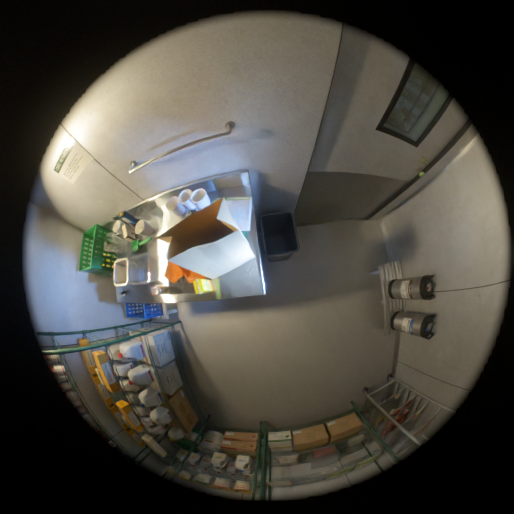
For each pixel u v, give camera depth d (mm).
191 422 832
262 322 1442
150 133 323
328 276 1517
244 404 1218
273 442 755
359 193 1063
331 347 1359
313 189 997
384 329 1197
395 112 903
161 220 751
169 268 689
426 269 911
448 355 385
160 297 661
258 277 675
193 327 1435
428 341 737
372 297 1449
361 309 1429
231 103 322
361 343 1344
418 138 364
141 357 726
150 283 677
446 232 617
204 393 1247
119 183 473
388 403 746
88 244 634
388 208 1296
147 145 369
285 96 314
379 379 1194
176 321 1447
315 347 1368
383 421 649
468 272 373
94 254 558
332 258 1554
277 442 754
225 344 1397
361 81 196
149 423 446
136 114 209
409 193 941
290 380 1291
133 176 486
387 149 540
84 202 403
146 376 675
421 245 963
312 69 190
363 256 1549
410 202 1009
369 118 374
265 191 917
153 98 188
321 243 1590
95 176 326
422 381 576
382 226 1563
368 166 723
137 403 516
